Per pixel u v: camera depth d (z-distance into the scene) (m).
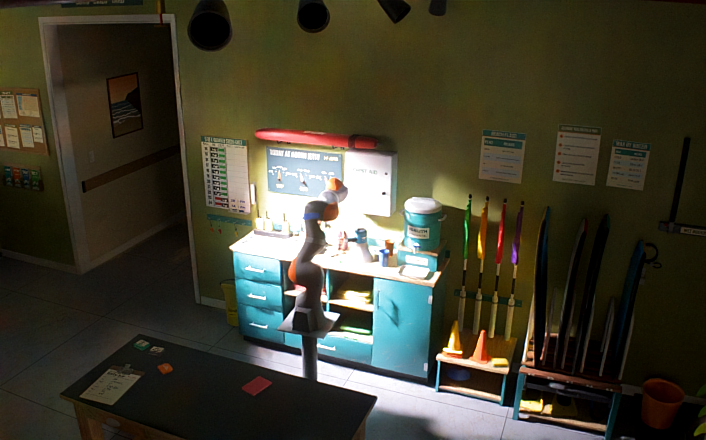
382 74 4.371
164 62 7.159
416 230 4.338
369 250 4.595
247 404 3.182
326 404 3.186
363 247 4.545
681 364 4.222
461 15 4.016
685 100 3.651
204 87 4.987
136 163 6.939
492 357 4.409
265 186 5.086
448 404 4.408
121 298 5.903
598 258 3.662
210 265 5.616
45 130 5.874
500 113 4.141
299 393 3.273
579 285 4.333
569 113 3.962
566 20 3.771
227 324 5.466
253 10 4.584
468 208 4.253
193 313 5.646
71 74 5.861
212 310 5.700
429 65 4.218
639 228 4.031
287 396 3.248
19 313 5.599
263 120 4.879
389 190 4.497
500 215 4.389
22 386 4.551
